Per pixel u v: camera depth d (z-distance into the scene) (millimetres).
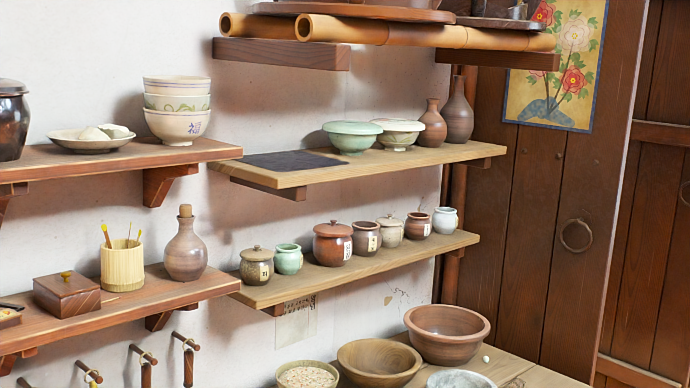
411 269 2188
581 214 1927
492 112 2084
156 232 1472
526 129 2013
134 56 1356
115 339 1452
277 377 1690
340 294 1964
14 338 1096
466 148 1867
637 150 2756
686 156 2620
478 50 1917
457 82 1923
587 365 1979
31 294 1277
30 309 1210
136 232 1437
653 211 2740
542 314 2058
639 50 1772
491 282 2168
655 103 2683
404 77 1978
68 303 1177
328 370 1766
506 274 2126
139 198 1426
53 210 1301
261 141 1628
